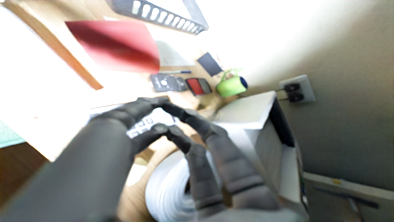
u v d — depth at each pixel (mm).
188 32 384
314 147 525
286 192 245
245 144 221
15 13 139
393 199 336
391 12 253
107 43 135
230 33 471
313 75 389
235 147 63
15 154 464
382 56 290
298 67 401
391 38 270
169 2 358
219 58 532
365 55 304
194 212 182
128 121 50
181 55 340
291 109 493
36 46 133
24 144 484
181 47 350
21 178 460
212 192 62
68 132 144
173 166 184
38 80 138
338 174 528
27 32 131
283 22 362
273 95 332
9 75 125
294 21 347
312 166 586
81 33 123
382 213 374
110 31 134
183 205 175
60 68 142
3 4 135
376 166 425
